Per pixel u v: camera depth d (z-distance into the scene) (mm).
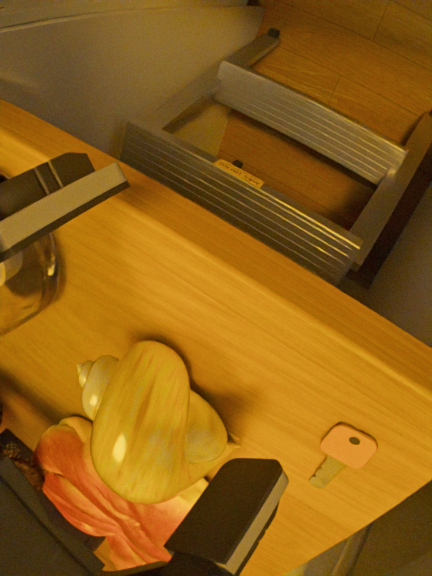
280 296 177
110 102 665
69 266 229
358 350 169
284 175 1096
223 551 107
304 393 192
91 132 669
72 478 269
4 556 65
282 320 179
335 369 177
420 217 739
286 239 624
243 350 197
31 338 290
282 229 619
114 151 755
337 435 190
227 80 788
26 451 404
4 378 352
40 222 86
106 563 498
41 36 464
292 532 254
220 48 849
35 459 295
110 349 247
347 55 873
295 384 192
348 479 206
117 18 556
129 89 686
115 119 703
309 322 173
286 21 895
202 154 634
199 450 195
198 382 223
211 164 625
